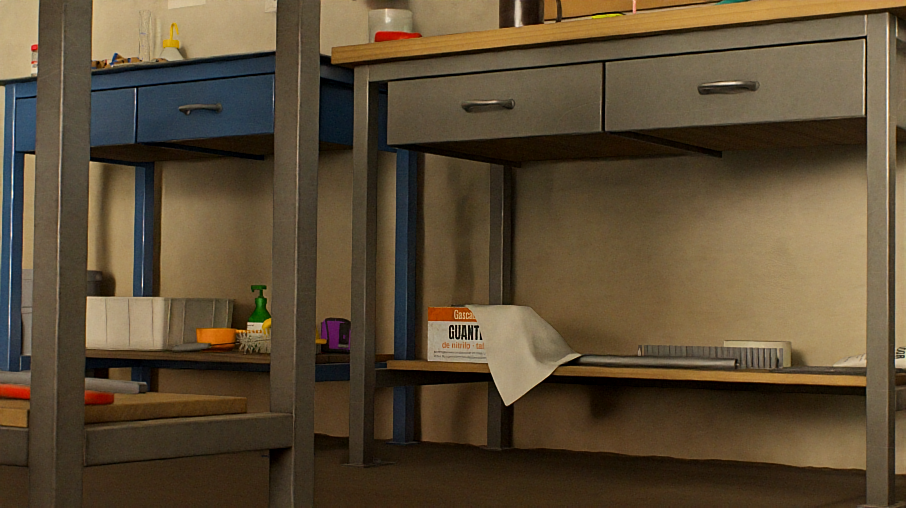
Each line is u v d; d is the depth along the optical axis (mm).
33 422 1503
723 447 3379
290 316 1785
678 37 2820
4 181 3905
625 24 2849
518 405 3673
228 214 4205
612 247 3549
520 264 3684
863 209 3225
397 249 3777
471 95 3069
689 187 3447
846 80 2644
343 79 3561
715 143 3142
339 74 3549
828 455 3248
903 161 3182
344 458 3379
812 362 3274
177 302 3816
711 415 3398
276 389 1793
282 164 1800
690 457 3422
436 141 3113
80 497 1511
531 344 3080
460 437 3761
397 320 3770
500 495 2720
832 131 2918
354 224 3217
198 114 3547
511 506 2565
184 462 3246
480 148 3290
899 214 3183
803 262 3294
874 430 2593
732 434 3369
